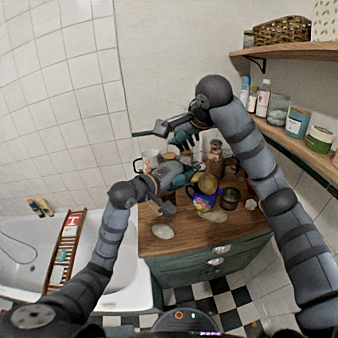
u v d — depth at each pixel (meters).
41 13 0.318
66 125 0.658
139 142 0.801
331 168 0.257
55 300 0.134
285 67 0.438
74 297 0.166
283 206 0.232
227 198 0.566
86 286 0.210
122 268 1.024
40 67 0.461
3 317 0.065
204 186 0.521
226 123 0.217
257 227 0.520
